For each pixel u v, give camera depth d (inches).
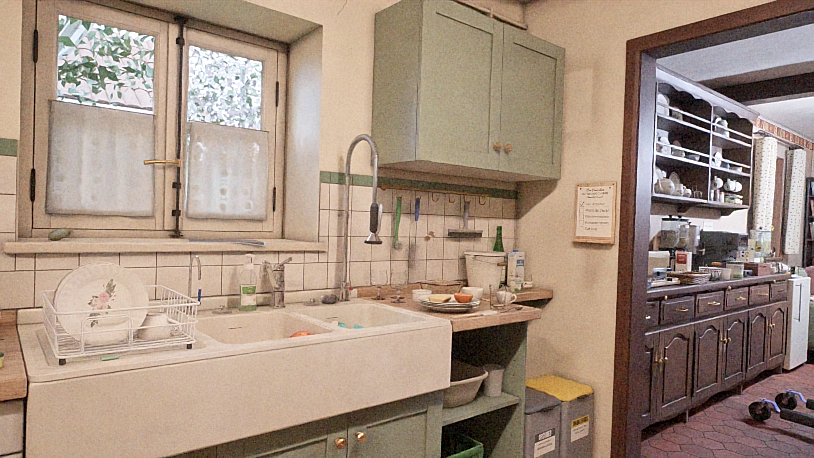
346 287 82.94
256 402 52.54
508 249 114.44
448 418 74.65
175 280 70.02
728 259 163.18
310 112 86.34
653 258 126.22
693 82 148.10
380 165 89.34
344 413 59.58
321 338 57.22
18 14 58.59
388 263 93.13
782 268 174.30
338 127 85.92
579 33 104.21
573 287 104.46
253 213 90.25
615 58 98.10
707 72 160.44
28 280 59.73
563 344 106.14
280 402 54.24
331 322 78.32
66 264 62.03
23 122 69.32
